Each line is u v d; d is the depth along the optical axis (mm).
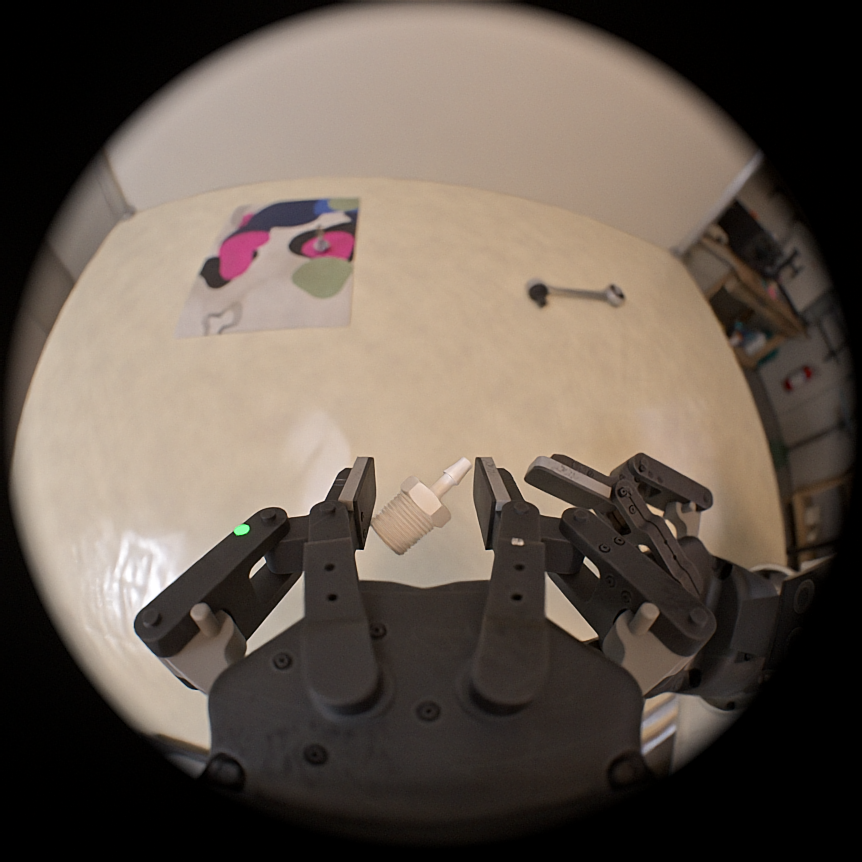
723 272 950
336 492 110
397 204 582
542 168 608
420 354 439
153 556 268
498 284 527
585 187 649
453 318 475
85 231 652
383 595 62
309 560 63
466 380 436
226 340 394
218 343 390
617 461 435
